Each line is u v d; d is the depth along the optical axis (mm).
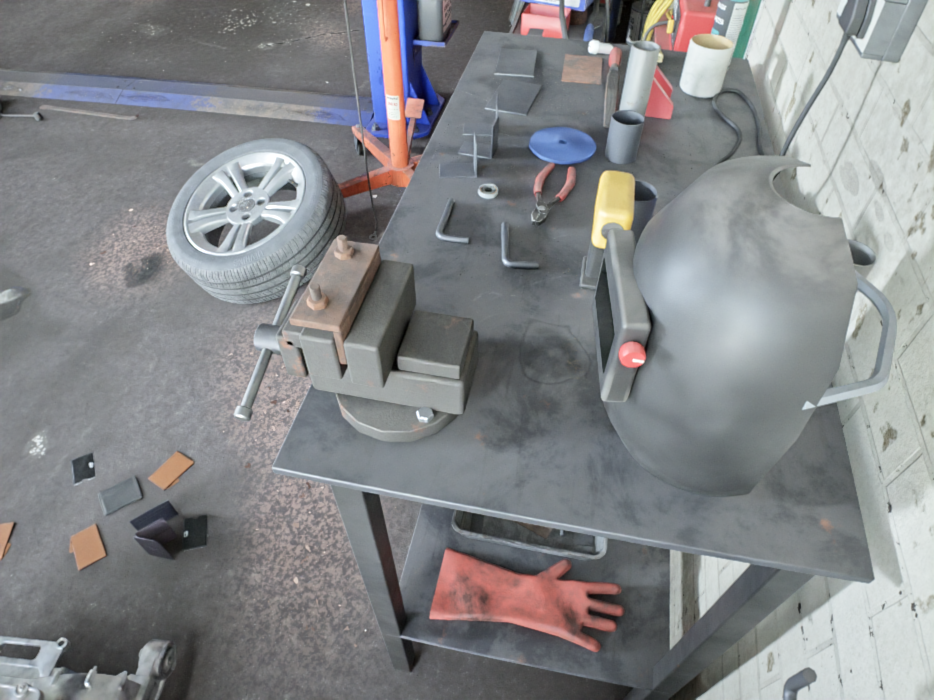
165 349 1922
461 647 1092
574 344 740
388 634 1110
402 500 1585
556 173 989
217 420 1744
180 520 1536
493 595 1135
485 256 848
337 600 1410
